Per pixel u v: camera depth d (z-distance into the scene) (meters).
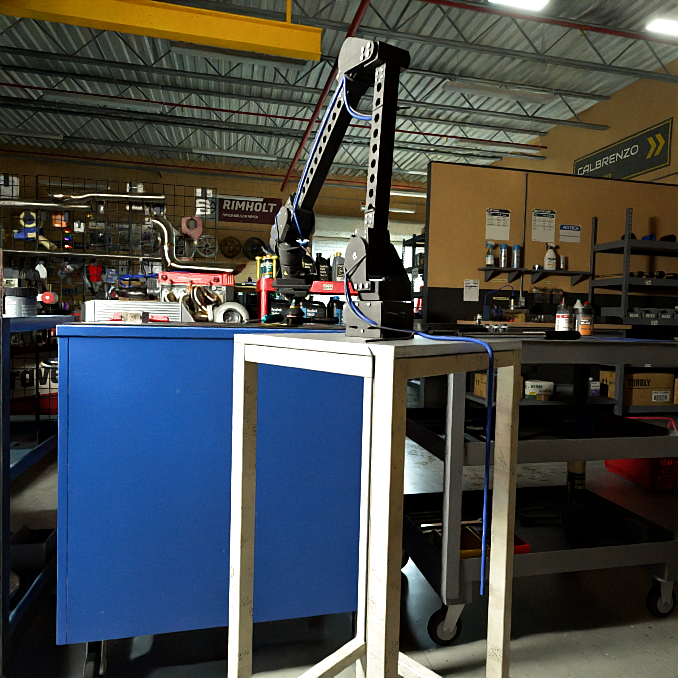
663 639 1.443
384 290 0.883
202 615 1.194
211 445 1.180
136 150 10.306
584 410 1.956
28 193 10.146
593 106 7.545
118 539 1.143
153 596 1.167
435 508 1.856
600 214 5.164
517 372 0.938
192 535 1.180
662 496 2.636
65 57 5.606
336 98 0.989
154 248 10.731
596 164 7.443
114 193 3.462
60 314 3.616
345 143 9.304
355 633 1.323
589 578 1.771
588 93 7.136
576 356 1.394
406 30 5.718
